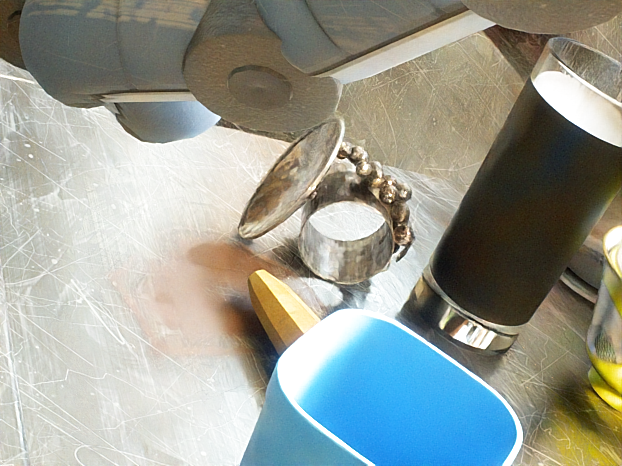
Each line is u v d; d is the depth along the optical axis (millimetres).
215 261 510
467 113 954
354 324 334
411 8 102
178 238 513
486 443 327
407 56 111
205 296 486
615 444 528
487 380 527
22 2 129
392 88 1059
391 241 532
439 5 101
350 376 343
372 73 114
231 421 429
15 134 525
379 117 1067
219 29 112
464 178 938
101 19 119
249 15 112
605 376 541
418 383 338
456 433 335
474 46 966
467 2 100
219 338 468
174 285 483
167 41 117
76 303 446
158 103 143
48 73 123
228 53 114
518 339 569
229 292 496
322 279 537
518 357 555
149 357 439
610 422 542
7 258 449
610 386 544
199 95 121
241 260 520
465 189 685
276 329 465
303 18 108
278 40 111
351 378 343
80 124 557
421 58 1030
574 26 100
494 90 930
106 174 531
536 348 570
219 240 526
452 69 986
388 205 539
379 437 347
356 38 107
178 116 146
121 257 483
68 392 404
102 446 389
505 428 323
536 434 508
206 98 121
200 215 537
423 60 1027
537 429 511
